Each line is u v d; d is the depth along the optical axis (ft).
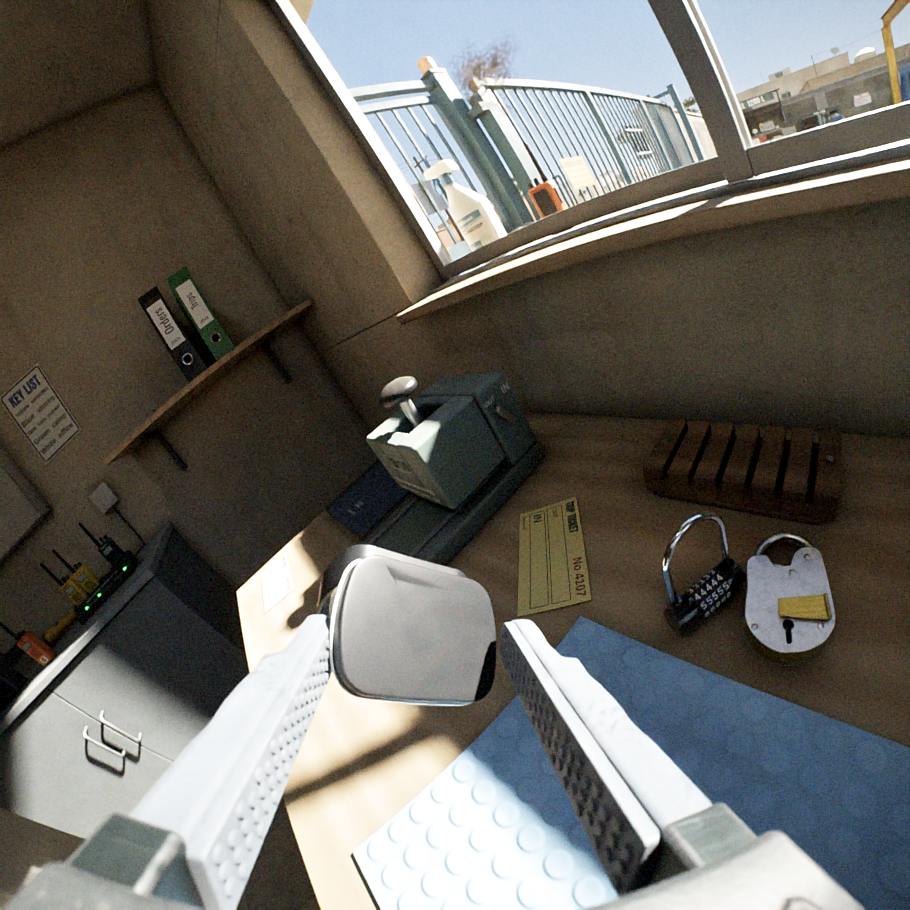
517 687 0.314
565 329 1.612
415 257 2.288
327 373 4.555
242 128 2.086
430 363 2.678
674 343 1.243
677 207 0.967
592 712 0.204
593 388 1.730
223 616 3.032
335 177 1.888
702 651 0.689
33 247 2.101
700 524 0.991
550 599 1.082
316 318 3.696
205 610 2.765
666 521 1.081
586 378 1.721
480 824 0.565
